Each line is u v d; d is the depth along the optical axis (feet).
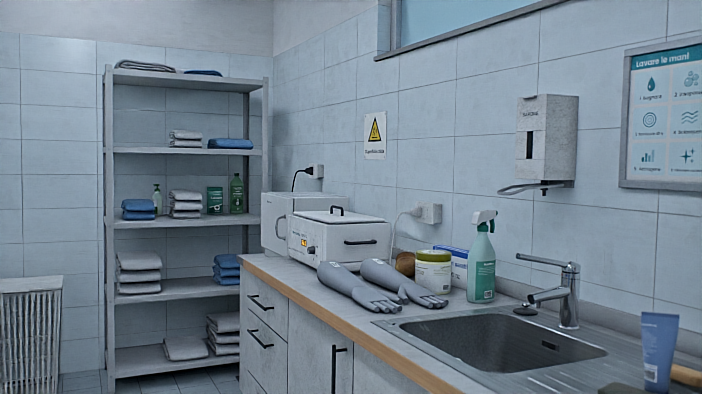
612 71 4.731
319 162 10.443
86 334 11.560
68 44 11.107
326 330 5.355
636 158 4.515
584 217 5.008
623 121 4.595
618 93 4.681
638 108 4.494
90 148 11.382
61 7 11.018
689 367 3.821
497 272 6.052
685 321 4.185
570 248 5.153
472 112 6.405
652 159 4.389
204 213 12.368
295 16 11.496
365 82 8.756
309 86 10.849
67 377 11.226
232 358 11.344
